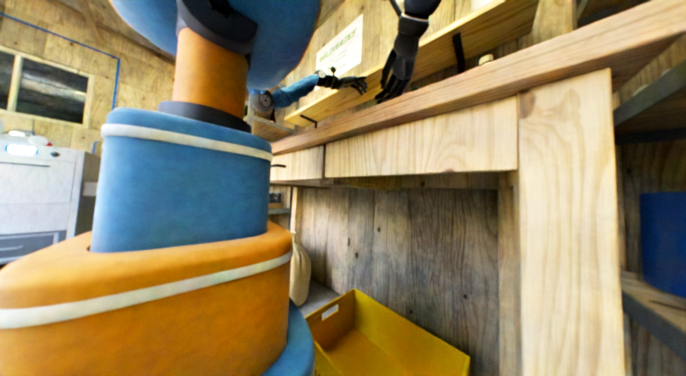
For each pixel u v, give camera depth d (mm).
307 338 261
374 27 1063
